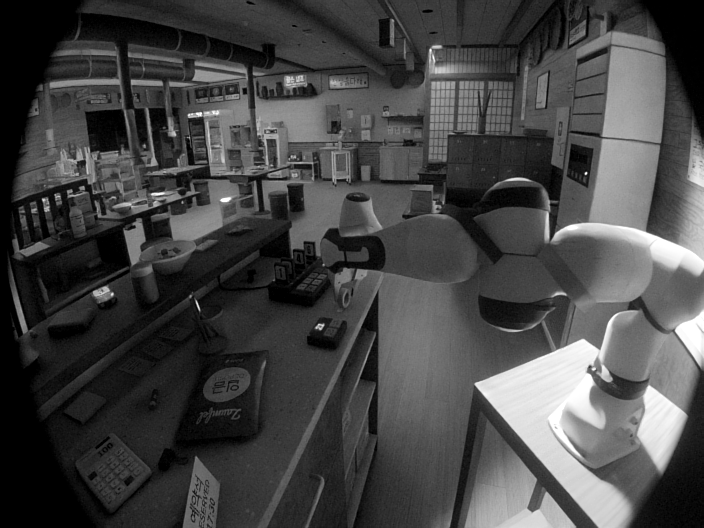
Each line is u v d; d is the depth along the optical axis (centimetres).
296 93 899.9
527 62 498.0
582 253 41.6
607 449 58.1
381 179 865.0
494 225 48.5
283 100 929.6
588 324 185.8
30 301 141.1
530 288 46.0
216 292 114.5
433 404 188.4
